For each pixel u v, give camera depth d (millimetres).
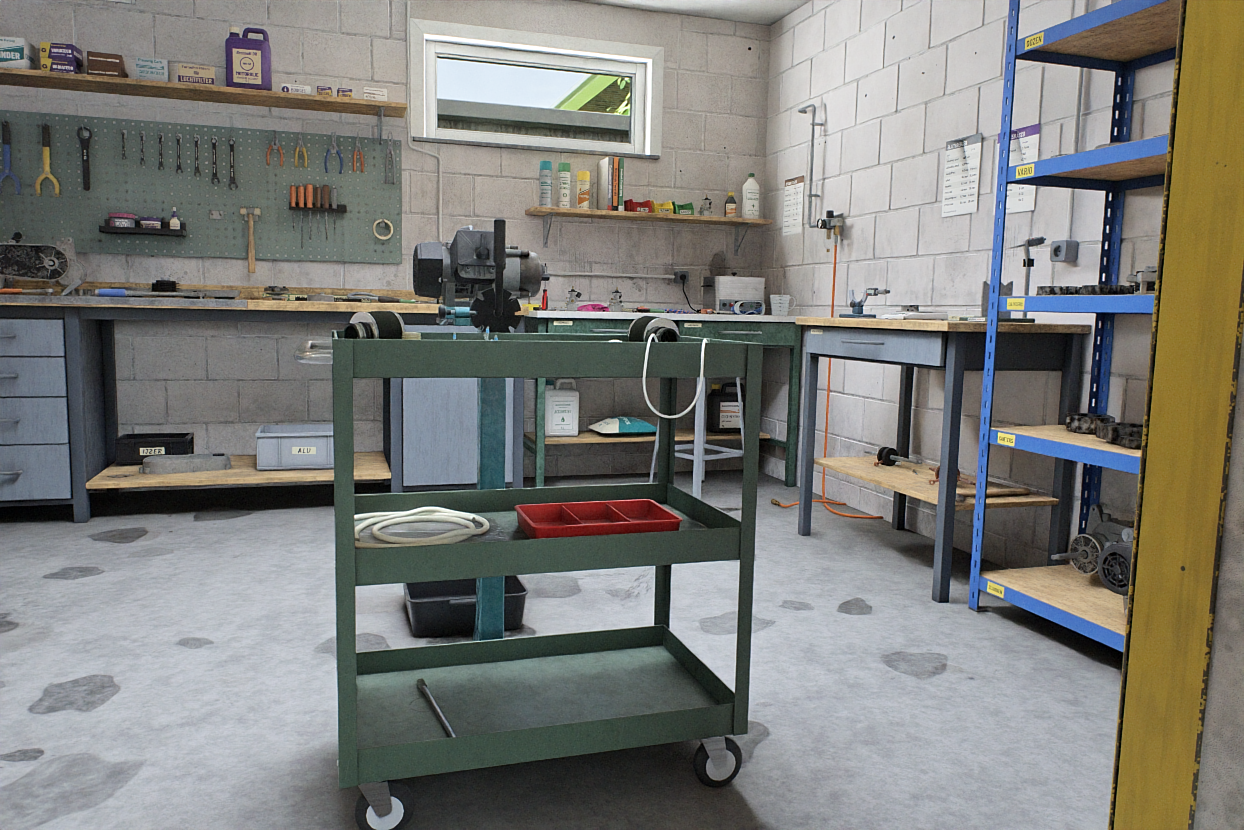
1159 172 2660
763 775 1807
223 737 1915
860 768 1843
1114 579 2431
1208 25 336
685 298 5093
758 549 3529
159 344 4310
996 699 2191
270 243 4386
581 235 4871
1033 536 3223
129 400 4298
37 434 3609
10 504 3626
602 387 5004
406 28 4471
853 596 2967
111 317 3664
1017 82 3260
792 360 4729
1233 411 330
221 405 4424
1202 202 339
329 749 1874
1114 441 2442
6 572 3025
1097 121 2924
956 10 3570
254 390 4461
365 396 4625
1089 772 1848
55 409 3619
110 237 4177
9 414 3572
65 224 4117
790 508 4283
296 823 1605
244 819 1614
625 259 4961
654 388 5098
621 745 1647
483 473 2143
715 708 1697
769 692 2203
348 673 1478
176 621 2599
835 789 1760
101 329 4166
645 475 5054
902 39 3906
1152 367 362
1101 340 2906
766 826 1628
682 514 1991
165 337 4317
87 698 2087
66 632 2495
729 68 5016
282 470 4069
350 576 1461
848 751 1914
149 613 2661
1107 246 2870
